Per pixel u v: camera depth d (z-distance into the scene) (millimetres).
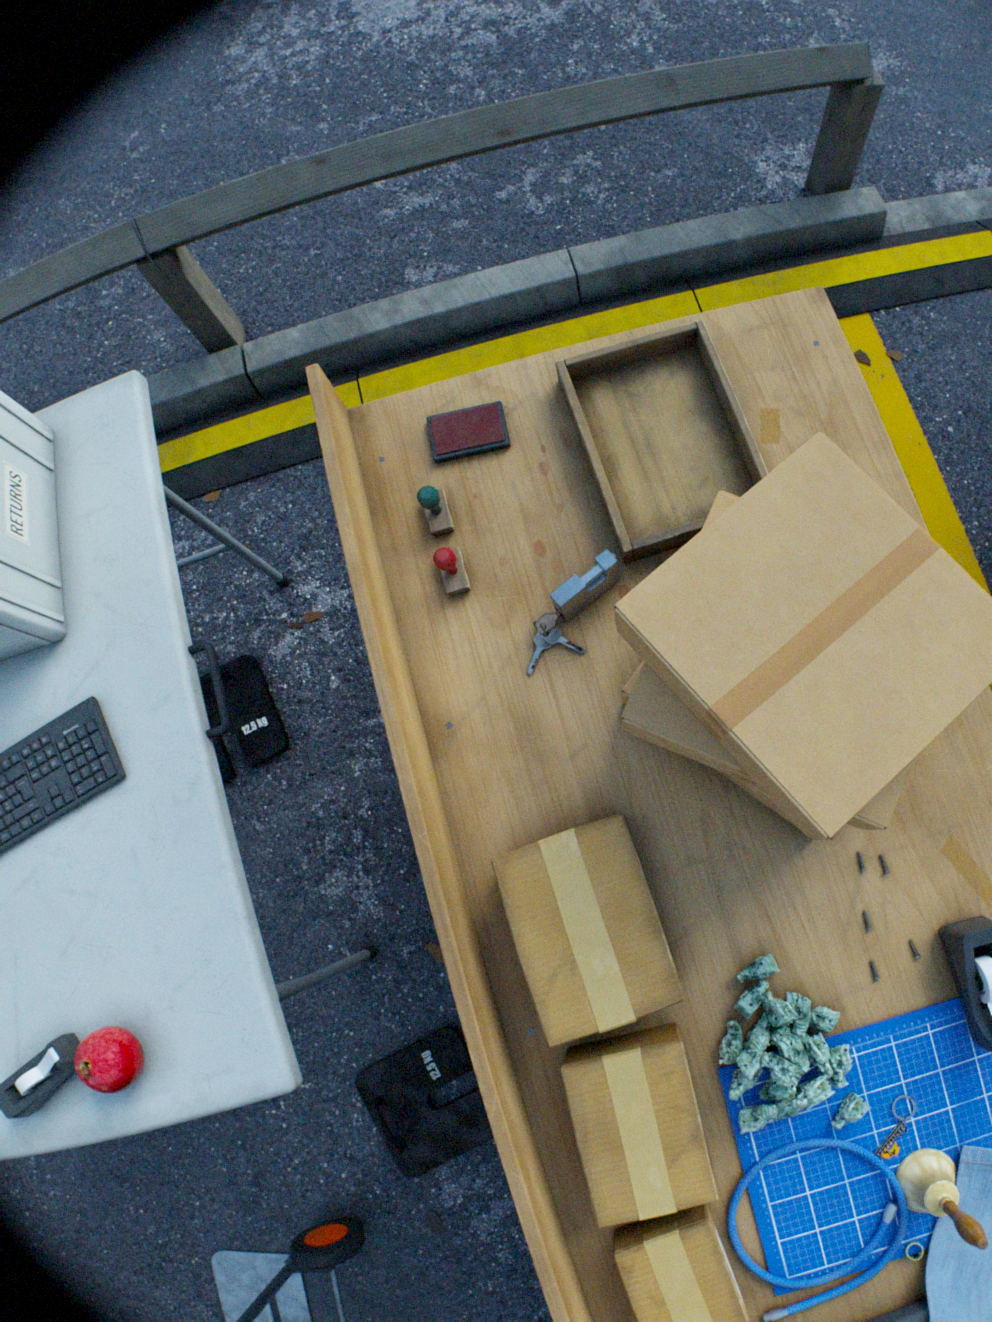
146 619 1056
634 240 1914
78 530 1082
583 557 971
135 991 961
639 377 1011
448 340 1952
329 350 1865
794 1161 835
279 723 1752
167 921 979
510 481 990
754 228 1924
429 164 1578
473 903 891
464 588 945
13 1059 938
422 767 862
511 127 1548
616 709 935
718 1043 864
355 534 866
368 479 990
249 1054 948
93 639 1051
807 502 723
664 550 968
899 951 883
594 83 1529
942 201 2045
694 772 921
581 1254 818
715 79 1568
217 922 980
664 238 1916
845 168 1918
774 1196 827
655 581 710
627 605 706
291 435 1872
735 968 879
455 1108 1598
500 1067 796
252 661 1778
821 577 708
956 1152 836
